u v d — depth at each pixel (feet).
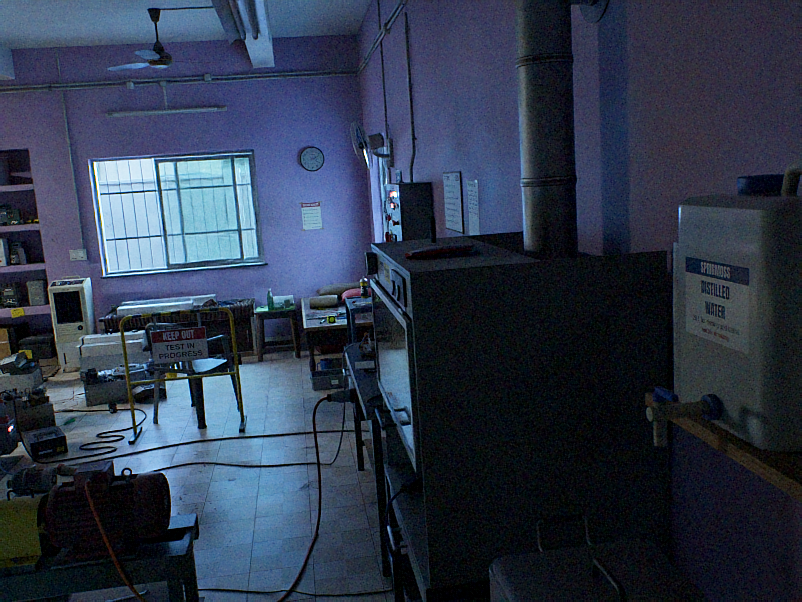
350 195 28.171
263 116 27.286
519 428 5.898
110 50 26.214
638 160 6.260
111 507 9.897
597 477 6.060
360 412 13.929
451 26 12.476
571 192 6.846
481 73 10.886
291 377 23.756
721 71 4.969
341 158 27.914
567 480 6.026
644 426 6.049
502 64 9.823
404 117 18.191
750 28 4.625
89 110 26.417
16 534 9.755
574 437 5.977
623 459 6.068
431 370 5.721
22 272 28.484
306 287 28.467
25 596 9.609
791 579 4.716
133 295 27.605
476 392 5.801
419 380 5.720
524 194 6.960
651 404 4.343
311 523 13.576
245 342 26.910
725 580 5.496
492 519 5.985
